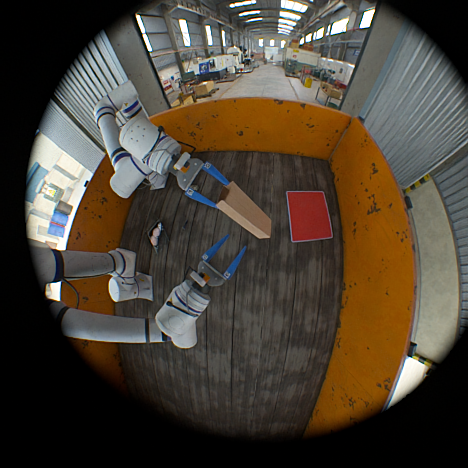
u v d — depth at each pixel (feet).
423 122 2.023
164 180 3.006
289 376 1.087
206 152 3.508
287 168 3.269
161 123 2.310
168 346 1.229
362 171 1.953
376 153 1.501
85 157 4.405
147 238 2.367
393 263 1.020
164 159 0.722
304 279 2.192
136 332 0.405
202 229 2.565
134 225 2.469
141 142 0.576
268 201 2.867
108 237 1.768
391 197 1.239
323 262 2.325
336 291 2.038
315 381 0.917
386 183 1.339
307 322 1.778
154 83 2.994
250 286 2.133
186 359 1.147
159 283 1.954
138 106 1.111
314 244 2.489
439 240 3.009
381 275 1.175
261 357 1.392
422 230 4.782
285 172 3.211
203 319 1.745
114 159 0.691
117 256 1.165
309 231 2.591
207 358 1.267
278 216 2.729
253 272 2.252
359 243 1.916
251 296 2.047
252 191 2.962
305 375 1.068
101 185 1.532
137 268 1.999
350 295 1.730
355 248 2.009
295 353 1.424
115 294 0.926
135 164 0.801
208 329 1.647
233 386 0.891
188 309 0.637
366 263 1.595
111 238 1.875
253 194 2.931
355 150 2.116
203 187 2.990
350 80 3.217
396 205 1.135
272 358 1.378
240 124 2.670
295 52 21.013
